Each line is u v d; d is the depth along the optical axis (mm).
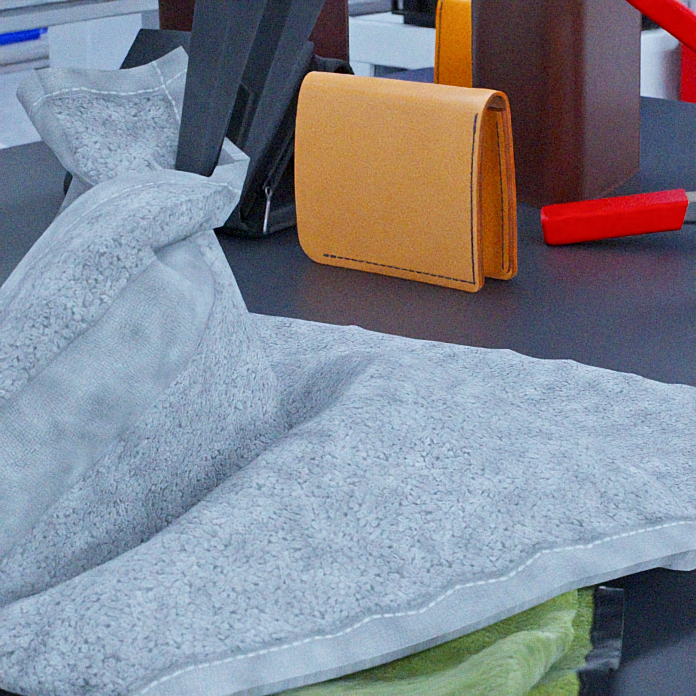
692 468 526
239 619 405
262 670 395
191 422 465
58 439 427
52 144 465
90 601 403
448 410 473
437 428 463
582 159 867
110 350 425
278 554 418
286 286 746
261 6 428
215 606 405
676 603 458
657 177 944
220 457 483
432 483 446
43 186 944
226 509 423
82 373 424
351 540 427
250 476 432
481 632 425
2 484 424
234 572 412
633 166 945
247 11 427
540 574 430
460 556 431
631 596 463
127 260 423
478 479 451
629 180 937
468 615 419
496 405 487
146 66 486
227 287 468
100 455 440
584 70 853
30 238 833
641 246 805
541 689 384
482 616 419
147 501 466
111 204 441
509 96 882
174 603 403
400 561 427
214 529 417
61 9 1234
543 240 816
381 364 494
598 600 443
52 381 423
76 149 460
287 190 882
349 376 518
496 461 459
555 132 859
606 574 437
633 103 932
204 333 452
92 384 426
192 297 440
